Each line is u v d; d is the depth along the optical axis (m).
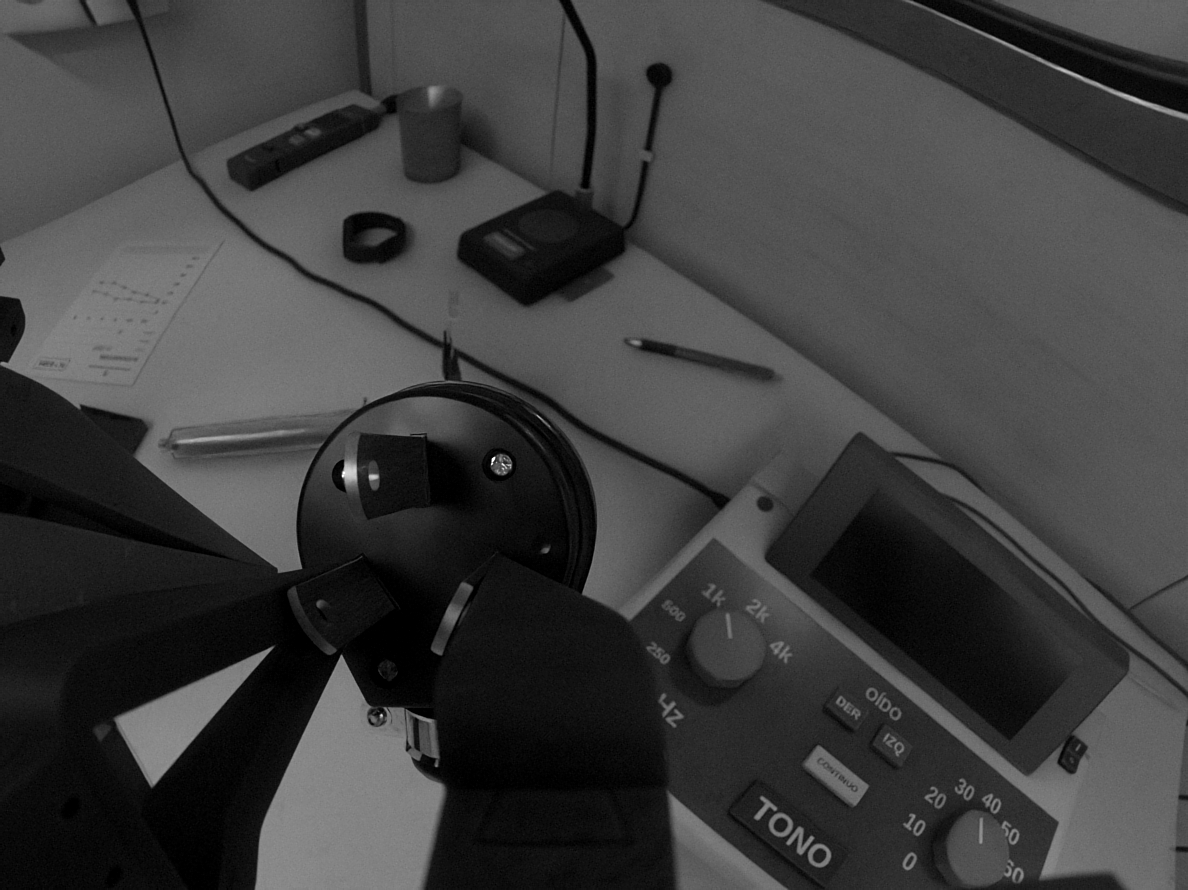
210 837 0.076
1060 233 0.365
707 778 0.309
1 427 0.093
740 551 0.395
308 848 0.304
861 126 0.435
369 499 0.099
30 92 0.578
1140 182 0.305
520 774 0.051
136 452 0.448
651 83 0.533
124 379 0.489
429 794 0.336
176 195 0.668
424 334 0.545
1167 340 0.342
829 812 0.299
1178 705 0.395
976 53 0.334
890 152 0.431
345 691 0.366
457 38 0.680
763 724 0.329
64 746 0.053
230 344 0.526
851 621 0.367
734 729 0.327
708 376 0.556
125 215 0.640
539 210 0.621
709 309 0.610
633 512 0.466
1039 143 0.343
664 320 0.593
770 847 0.286
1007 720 0.318
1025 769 0.311
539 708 0.052
